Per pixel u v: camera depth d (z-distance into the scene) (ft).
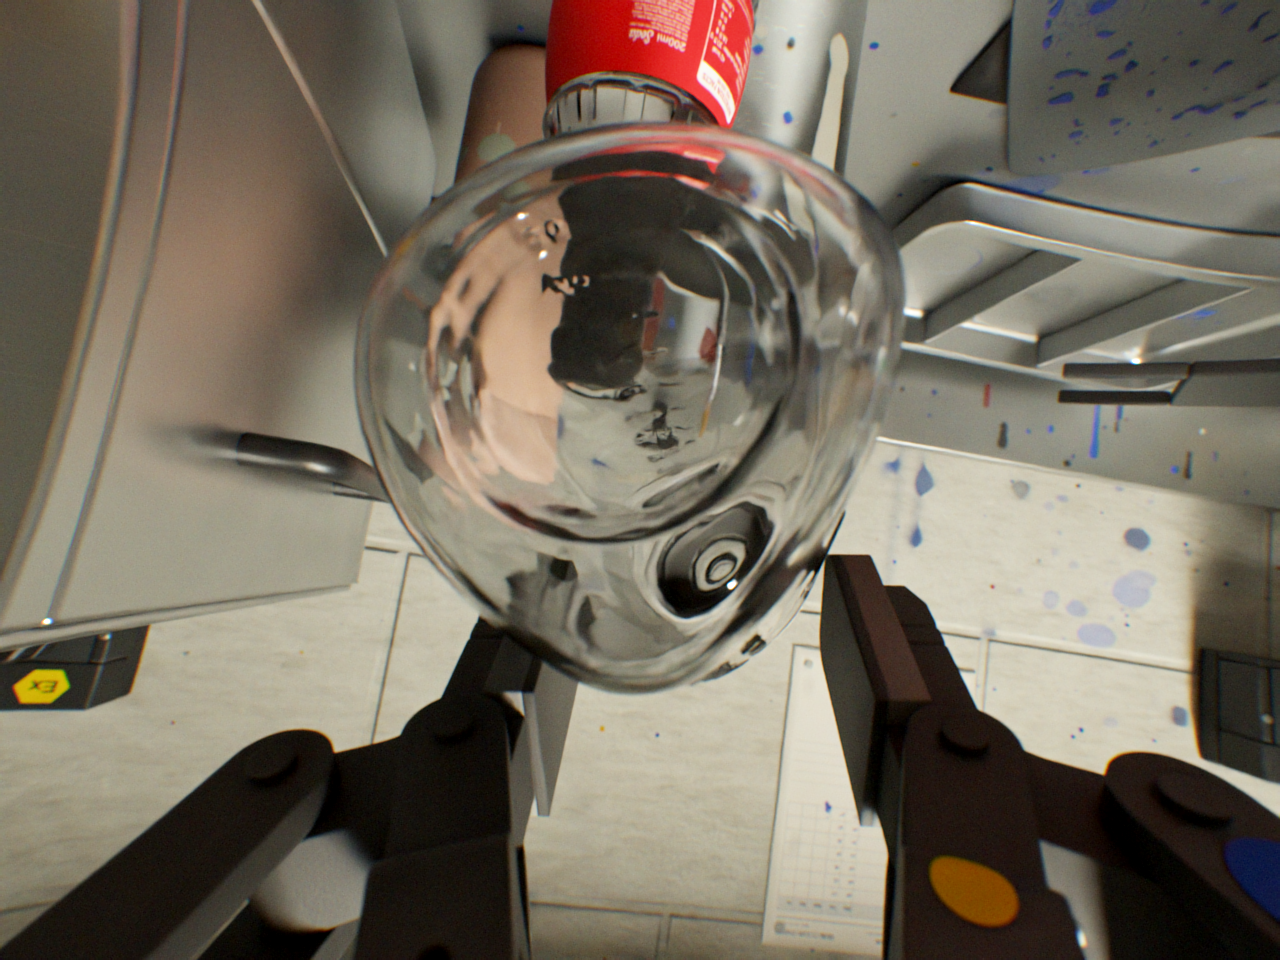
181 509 0.601
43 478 0.451
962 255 1.448
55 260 0.463
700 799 1.769
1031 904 0.199
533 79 1.013
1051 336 1.757
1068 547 1.983
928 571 1.916
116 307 0.481
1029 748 1.910
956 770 0.258
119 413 0.501
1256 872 0.229
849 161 1.214
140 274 0.502
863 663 0.316
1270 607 2.050
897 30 0.937
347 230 0.892
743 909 1.760
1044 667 1.939
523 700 0.307
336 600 1.685
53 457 0.453
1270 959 0.218
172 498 0.584
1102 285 1.495
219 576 0.694
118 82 0.479
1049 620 1.954
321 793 0.265
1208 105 0.990
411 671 1.695
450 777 0.262
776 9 0.764
